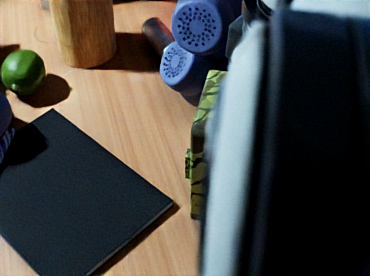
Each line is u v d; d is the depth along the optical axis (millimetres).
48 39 862
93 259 582
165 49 782
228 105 90
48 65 817
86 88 781
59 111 750
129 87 781
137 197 638
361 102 79
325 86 79
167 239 610
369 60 82
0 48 849
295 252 76
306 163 76
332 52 83
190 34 628
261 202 77
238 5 628
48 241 597
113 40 812
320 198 75
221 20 596
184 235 614
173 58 705
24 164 673
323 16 93
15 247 591
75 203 632
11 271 581
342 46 85
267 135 78
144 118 739
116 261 591
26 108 754
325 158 76
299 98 79
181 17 608
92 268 575
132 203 632
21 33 875
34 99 767
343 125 77
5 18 906
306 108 78
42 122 722
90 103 760
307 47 84
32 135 706
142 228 615
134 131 723
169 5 922
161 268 585
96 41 781
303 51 84
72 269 573
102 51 800
